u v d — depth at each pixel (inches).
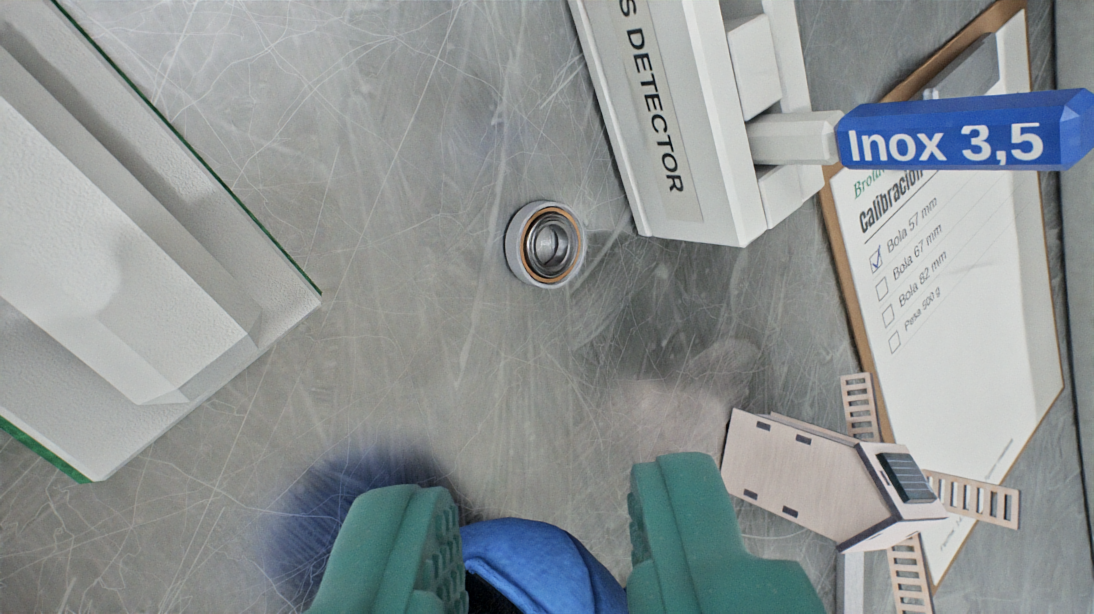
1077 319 24.36
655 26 9.66
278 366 8.70
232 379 8.41
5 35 6.35
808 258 15.29
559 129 10.81
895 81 16.46
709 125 9.82
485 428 10.63
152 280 5.99
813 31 14.38
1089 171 22.02
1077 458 26.64
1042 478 24.86
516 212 10.50
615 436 12.33
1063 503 26.25
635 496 3.76
